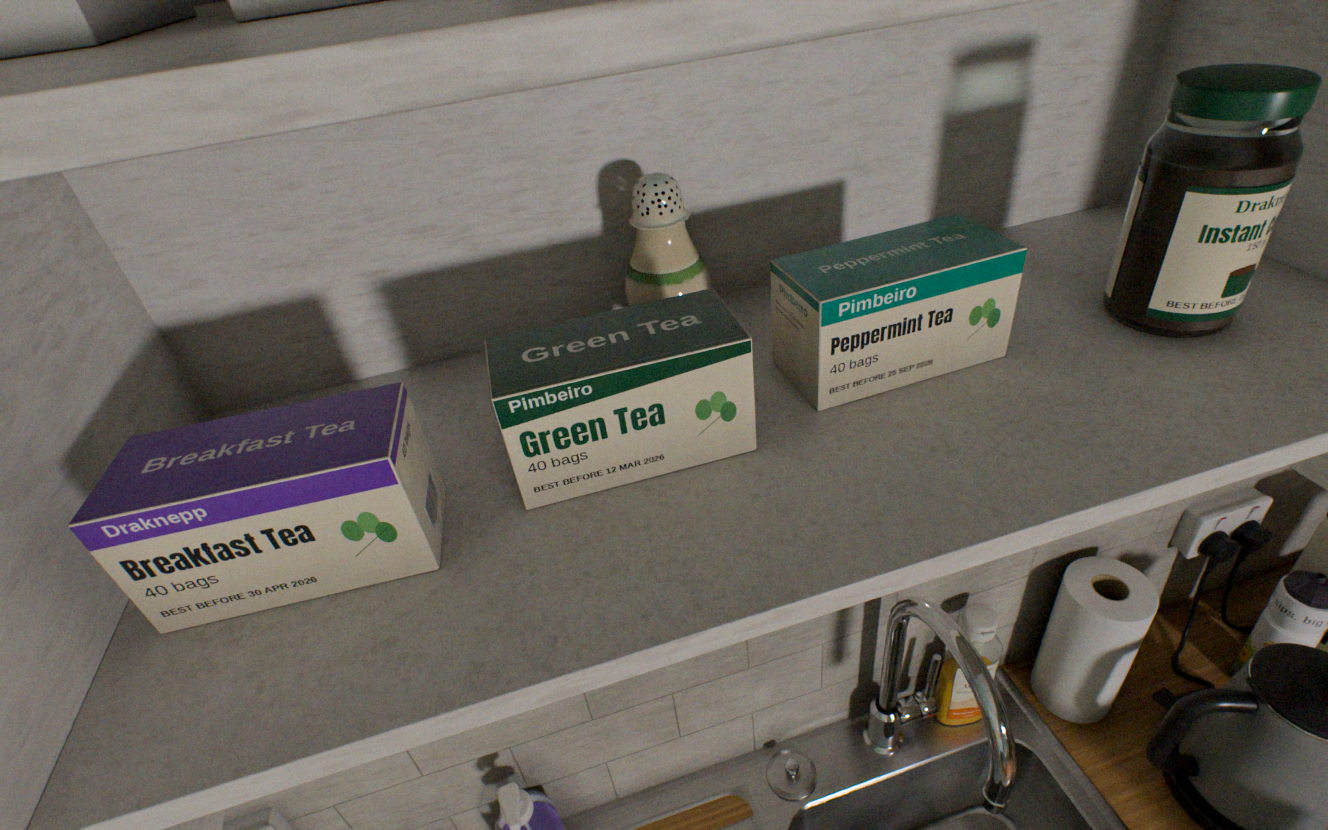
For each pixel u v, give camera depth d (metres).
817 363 0.406
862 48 0.489
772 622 0.318
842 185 0.542
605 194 0.494
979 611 0.880
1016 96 0.543
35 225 0.365
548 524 0.372
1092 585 0.883
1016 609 0.975
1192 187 0.395
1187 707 0.782
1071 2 0.514
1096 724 0.965
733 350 0.360
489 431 0.447
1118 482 0.352
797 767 0.934
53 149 0.151
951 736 0.971
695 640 0.309
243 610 0.342
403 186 0.454
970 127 0.546
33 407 0.330
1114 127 0.584
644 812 0.934
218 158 0.417
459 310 0.511
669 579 0.333
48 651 0.301
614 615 0.320
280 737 0.288
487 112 0.444
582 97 0.455
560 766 0.870
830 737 0.988
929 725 0.987
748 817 0.921
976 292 0.414
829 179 0.536
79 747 0.295
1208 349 0.434
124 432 0.395
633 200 0.452
